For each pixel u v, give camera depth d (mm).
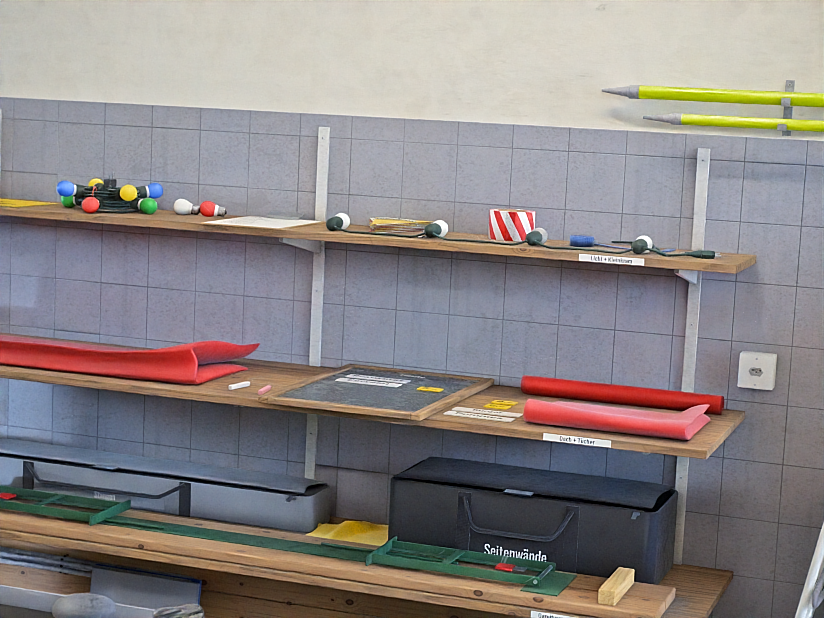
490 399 4348
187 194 4826
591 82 4412
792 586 4365
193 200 4821
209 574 4848
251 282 4788
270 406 4187
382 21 4585
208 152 4790
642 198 4391
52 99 4949
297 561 4203
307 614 4747
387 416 4043
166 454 4936
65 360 4450
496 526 4287
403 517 4370
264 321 4787
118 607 3116
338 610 4718
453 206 4564
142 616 3101
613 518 4183
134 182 4878
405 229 4498
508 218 4361
